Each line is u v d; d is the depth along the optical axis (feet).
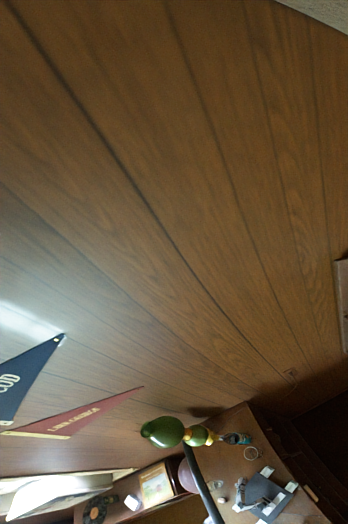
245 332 2.038
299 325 2.541
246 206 1.002
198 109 0.352
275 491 1.951
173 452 2.931
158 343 1.356
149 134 0.341
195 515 3.097
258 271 1.554
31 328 0.491
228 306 1.638
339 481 4.348
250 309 1.842
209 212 0.883
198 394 2.246
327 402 6.288
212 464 2.250
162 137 0.381
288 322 2.365
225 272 1.354
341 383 5.722
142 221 0.651
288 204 1.165
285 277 1.798
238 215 1.027
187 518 2.977
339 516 2.172
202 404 2.461
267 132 0.606
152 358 1.399
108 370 1.091
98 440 1.364
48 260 0.414
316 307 2.459
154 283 0.997
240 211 1.010
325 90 0.480
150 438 1.470
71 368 0.811
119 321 0.959
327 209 1.385
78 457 1.225
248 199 0.963
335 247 1.830
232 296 1.585
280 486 2.110
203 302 1.424
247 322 1.948
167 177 0.552
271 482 2.049
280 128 0.613
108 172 0.363
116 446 1.662
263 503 1.676
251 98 0.404
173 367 1.661
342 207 1.438
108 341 0.969
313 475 3.419
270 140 0.659
